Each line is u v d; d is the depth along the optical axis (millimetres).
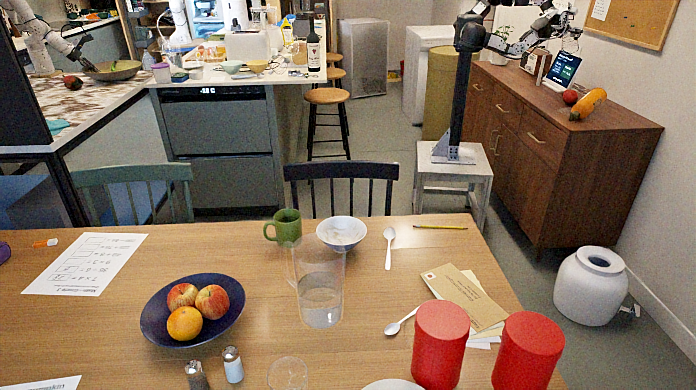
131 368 878
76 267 1168
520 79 2559
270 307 1024
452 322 770
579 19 2428
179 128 2376
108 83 2294
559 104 2129
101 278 1126
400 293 1059
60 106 1946
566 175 1940
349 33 4595
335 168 1492
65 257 1208
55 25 4295
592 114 1990
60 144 1604
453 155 2372
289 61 2549
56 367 883
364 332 951
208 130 2389
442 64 3208
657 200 1894
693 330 1727
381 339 933
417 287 1077
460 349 763
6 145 1537
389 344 921
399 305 1022
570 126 1859
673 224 1809
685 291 1760
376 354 898
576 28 1933
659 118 1865
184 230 1320
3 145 1536
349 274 1125
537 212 2135
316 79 2256
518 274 2215
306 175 1497
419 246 1227
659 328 1884
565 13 1845
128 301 1050
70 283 1111
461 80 2158
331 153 3611
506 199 2510
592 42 2317
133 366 882
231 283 1040
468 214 1373
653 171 1911
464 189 2743
